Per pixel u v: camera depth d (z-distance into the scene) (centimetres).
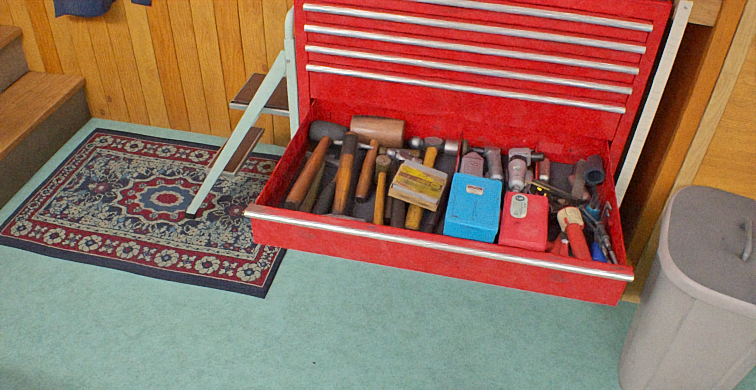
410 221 134.4
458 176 137.4
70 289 176.7
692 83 137.6
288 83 157.1
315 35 146.8
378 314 175.0
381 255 126.9
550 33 133.3
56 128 226.0
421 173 142.2
